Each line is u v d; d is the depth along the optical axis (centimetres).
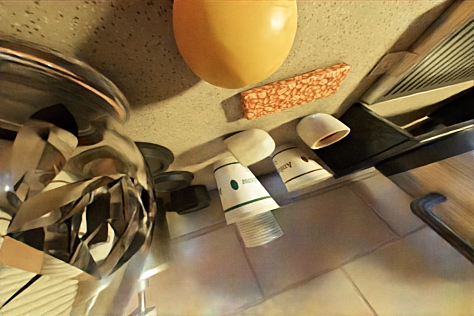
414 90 22.7
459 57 18.2
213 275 36.3
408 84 20.4
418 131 62.6
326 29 12.0
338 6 10.7
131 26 8.4
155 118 14.8
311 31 11.8
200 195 36.8
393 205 45.9
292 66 14.2
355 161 28.8
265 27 5.8
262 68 7.4
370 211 44.9
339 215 44.3
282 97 15.9
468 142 20.2
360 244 39.8
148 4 7.8
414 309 32.3
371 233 41.3
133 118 14.0
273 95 15.2
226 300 33.6
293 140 31.4
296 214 44.7
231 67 7.0
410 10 12.8
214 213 43.5
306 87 15.7
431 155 21.9
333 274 36.1
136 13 8.0
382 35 14.2
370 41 14.4
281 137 28.1
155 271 26.7
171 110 14.5
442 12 13.9
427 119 52.4
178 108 14.6
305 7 10.2
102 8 7.5
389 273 36.0
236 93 15.1
